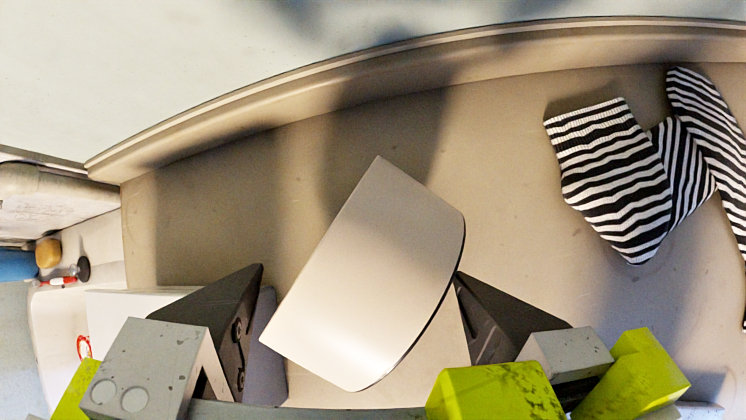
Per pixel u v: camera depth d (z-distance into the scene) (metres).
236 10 0.132
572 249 0.201
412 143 0.228
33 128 0.159
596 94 0.202
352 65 0.193
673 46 0.161
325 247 0.112
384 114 0.233
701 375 0.167
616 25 0.159
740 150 0.162
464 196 0.218
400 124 0.230
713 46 0.151
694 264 0.178
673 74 0.180
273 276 0.242
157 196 0.273
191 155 0.267
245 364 0.101
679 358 0.174
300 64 0.194
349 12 0.152
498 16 0.165
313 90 0.201
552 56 0.186
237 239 0.250
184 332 0.066
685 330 0.175
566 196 0.192
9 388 0.371
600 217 0.179
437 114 0.225
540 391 0.052
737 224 0.162
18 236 0.394
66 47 0.110
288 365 0.235
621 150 0.182
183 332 0.066
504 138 0.215
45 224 0.371
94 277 0.392
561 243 0.203
